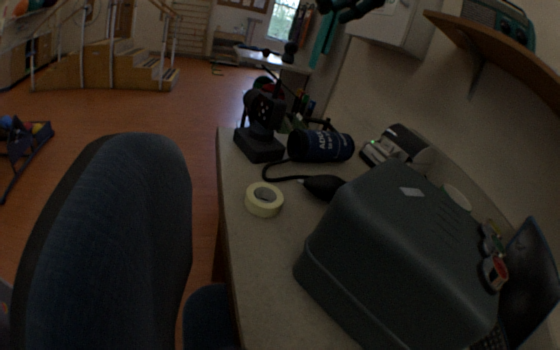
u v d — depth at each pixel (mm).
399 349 141
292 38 1490
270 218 306
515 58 182
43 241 63
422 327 122
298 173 416
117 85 2344
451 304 104
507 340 132
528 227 202
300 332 187
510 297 186
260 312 197
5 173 846
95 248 80
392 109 710
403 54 637
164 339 169
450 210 184
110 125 1681
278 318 195
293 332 186
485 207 365
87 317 57
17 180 877
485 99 370
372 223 148
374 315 157
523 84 235
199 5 3938
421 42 512
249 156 405
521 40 144
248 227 284
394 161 240
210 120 2186
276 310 202
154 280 147
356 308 174
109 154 120
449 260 123
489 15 210
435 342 112
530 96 220
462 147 454
